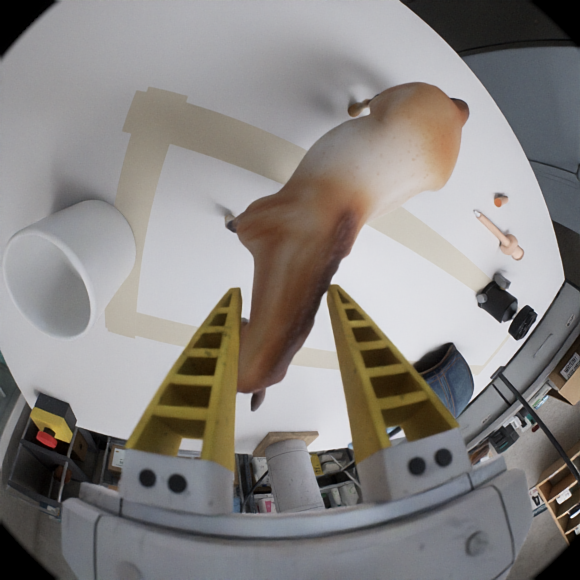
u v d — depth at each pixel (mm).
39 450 757
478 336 431
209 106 143
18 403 401
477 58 197
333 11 110
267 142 169
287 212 90
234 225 142
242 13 101
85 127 118
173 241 194
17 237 79
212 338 75
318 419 427
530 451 801
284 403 366
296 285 83
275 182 189
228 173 176
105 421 310
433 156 78
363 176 84
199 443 395
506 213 266
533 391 643
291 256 86
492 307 323
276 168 182
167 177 164
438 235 257
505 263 326
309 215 86
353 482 1929
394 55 139
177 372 59
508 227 282
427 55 138
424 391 54
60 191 136
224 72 130
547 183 370
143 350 247
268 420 387
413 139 74
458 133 79
